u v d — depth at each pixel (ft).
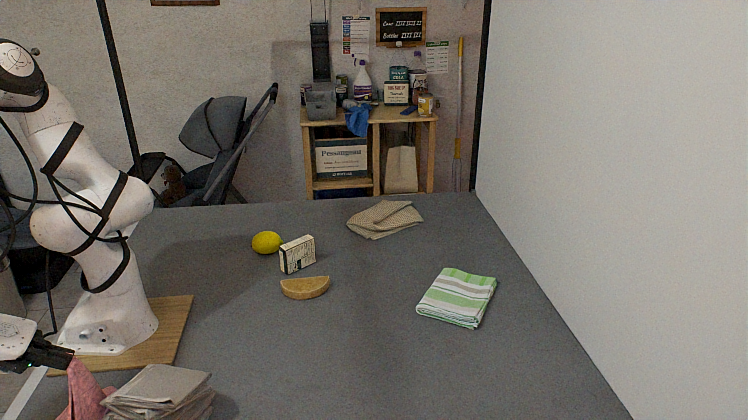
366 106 9.184
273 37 9.419
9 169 9.883
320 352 4.175
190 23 9.157
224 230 5.988
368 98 9.780
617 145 3.568
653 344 3.313
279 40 9.453
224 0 9.063
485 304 4.609
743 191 2.553
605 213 3.764
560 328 4.425
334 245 5.671
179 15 9.082
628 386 3.618
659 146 3.140
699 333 2.906
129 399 3.170
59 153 3.660
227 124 8.226
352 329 4.422
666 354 3.195
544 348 4.207
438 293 4.780
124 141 9.908
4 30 8.876
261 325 4.478
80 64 9.236
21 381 7.525
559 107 4.371
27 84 3.434
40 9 8.802
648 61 3.200
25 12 8.797
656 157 3.172
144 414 3.151
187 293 4.902
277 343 4.274
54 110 3.684
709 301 2.817
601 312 3.901
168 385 3.359
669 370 3.178
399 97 9.554
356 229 5.890
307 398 3.754
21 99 3.553
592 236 3.961
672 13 2.975
